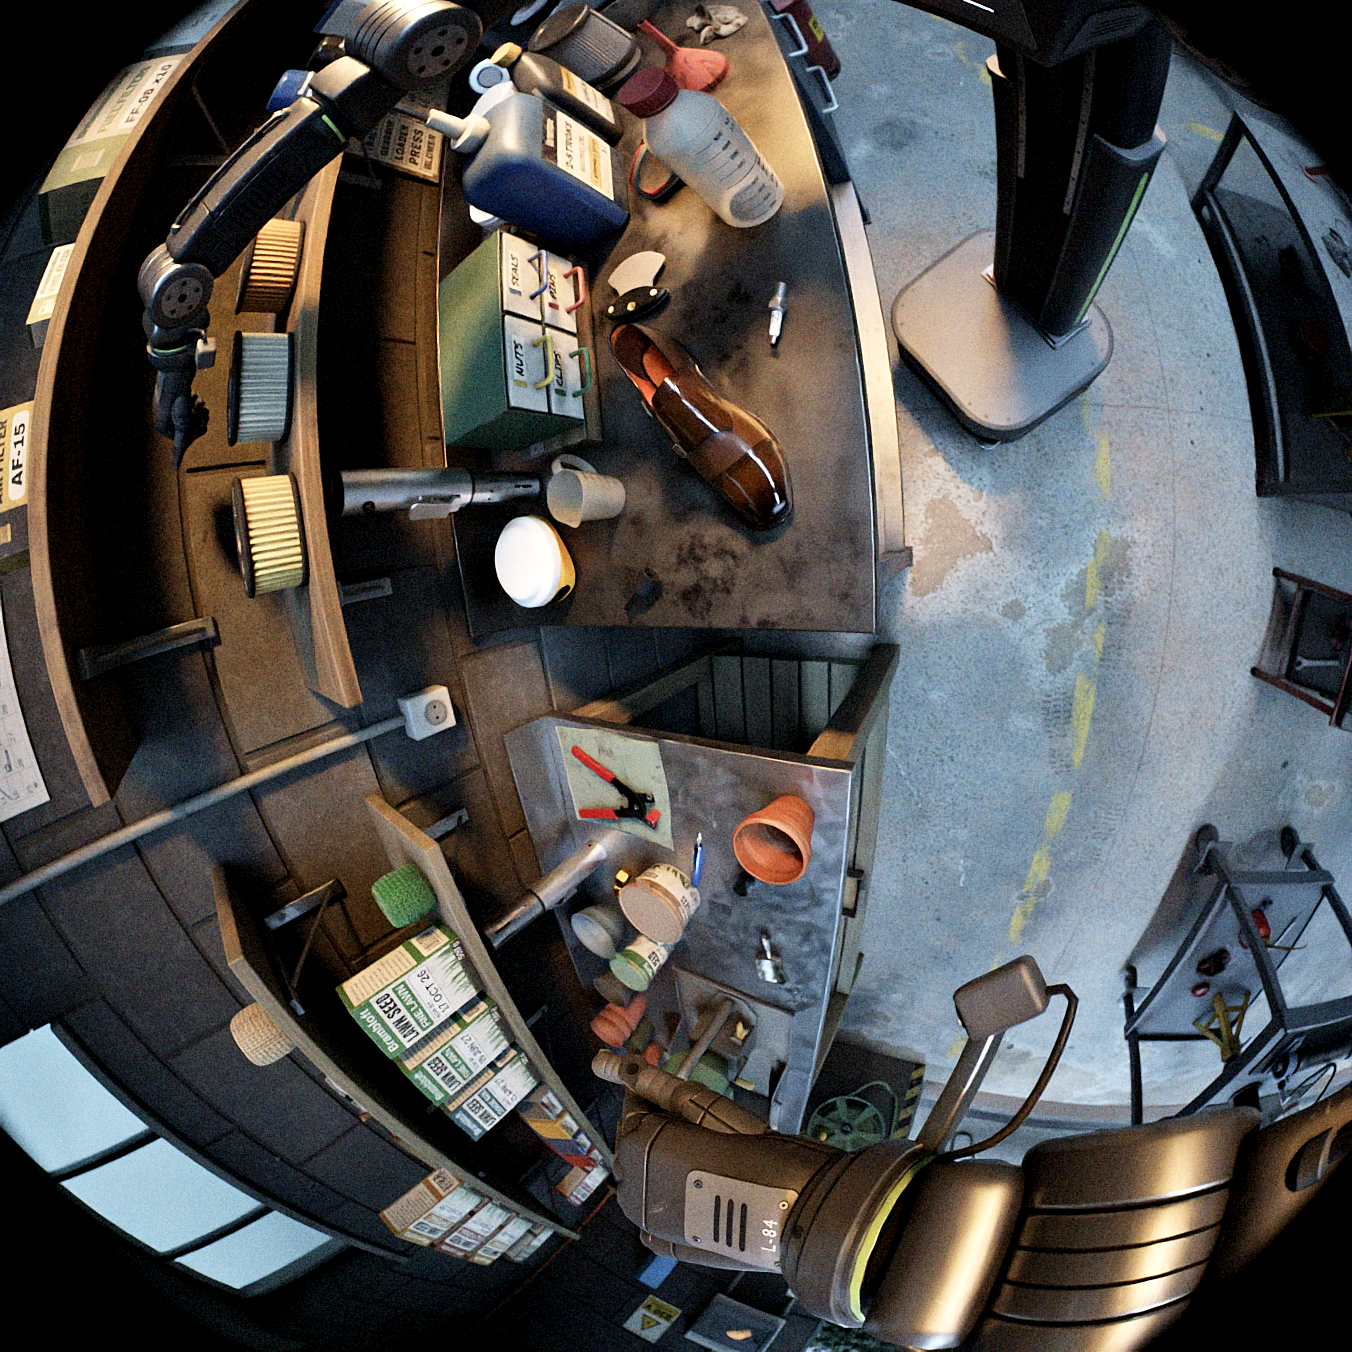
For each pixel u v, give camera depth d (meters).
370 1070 0.500
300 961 0.394
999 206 0.403
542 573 0.643
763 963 0.761
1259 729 0.651
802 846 0.530
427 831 0.697
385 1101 0.409
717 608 0.581
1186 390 0.586
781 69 0.260
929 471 1.075
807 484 0.470
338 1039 0.452
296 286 0.278
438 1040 0.493
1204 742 0.778
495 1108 0.550
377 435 0.575
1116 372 0.694
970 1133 1.557
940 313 0.739
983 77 0.420
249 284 0.235
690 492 0.552
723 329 0.458
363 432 0.554
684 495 0.558
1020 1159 1.378
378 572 0.619
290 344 0.289
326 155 0.149
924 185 0.747
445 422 0.523
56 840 0.194
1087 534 0.882
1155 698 0.859
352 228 0.420
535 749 0.893
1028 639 1.049
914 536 1.154
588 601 0.706
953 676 1.200
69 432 0.141
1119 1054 1.007
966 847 1.298
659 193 0.412
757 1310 0.583
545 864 0.926
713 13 0.219
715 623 0.589
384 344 0.547
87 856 0.226
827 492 0.460
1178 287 0.471
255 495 0.304
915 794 1.360
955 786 1.275
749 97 0.302
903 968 1.556
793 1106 0.908
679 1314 0.603
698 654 1.377
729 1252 0.069
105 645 0.240
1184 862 0.846
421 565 0.683
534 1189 0.852
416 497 0.515
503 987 0.564
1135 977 0.916
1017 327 0.659
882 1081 1.542
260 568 0.321
